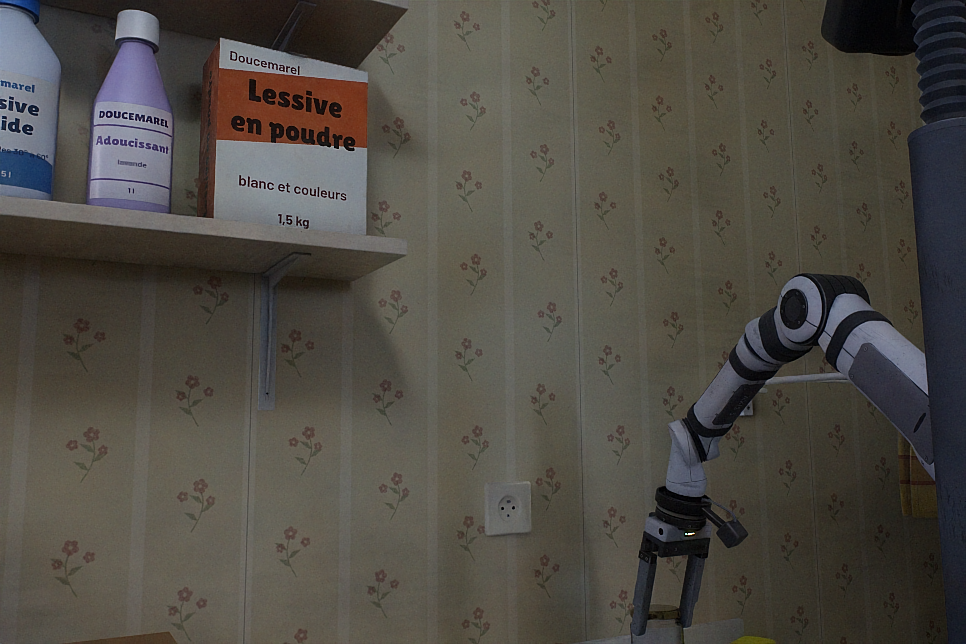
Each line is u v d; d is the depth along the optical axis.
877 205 1.764
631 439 1.382
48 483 0.974
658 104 1.503
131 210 0.866
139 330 1.042
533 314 1.321
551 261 1.350
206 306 1.084
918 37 0.570
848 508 1.607
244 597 1.061
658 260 1.458
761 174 1.608
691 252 1.497
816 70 1.724
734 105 1.596
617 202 1.430
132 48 0.956
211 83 1.009
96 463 1.000
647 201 1.462
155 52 0.993
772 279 1.586
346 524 1.136
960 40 0.552
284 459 1.107
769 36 1.668
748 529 1.479
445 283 1.254
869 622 1.595
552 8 1.416
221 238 0.914
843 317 0.765
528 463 1.283
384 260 1.038
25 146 0.884
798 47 1.706
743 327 1.535
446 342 1.242
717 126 1.567
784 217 1.623
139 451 1.024
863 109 1.781
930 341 0.540
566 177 1.385
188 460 1.050
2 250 0.965
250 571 1.069
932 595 1.692
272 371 1.111
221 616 1.046
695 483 1.027
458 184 1.286
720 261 1.528
